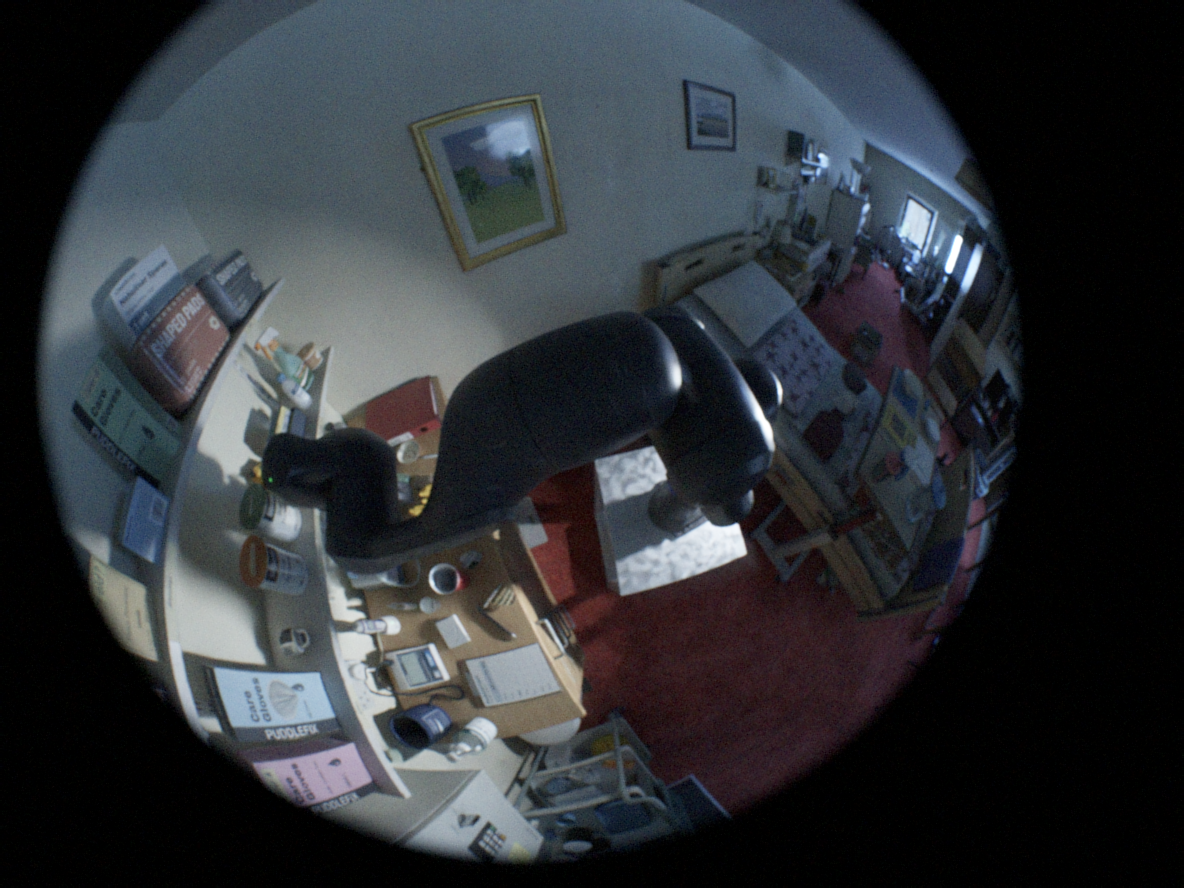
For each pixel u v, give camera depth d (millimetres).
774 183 1127
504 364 201
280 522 352
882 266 2267
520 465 188
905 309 1561
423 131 583
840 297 2057
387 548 207
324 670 198
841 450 718
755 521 1135
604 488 798
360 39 297
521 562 917
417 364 1119
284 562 293
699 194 1118
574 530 1401
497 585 601
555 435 176
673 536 648
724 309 1162
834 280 2277
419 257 853
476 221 849
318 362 761
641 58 574
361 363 995
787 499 880
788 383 928
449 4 303
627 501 754
